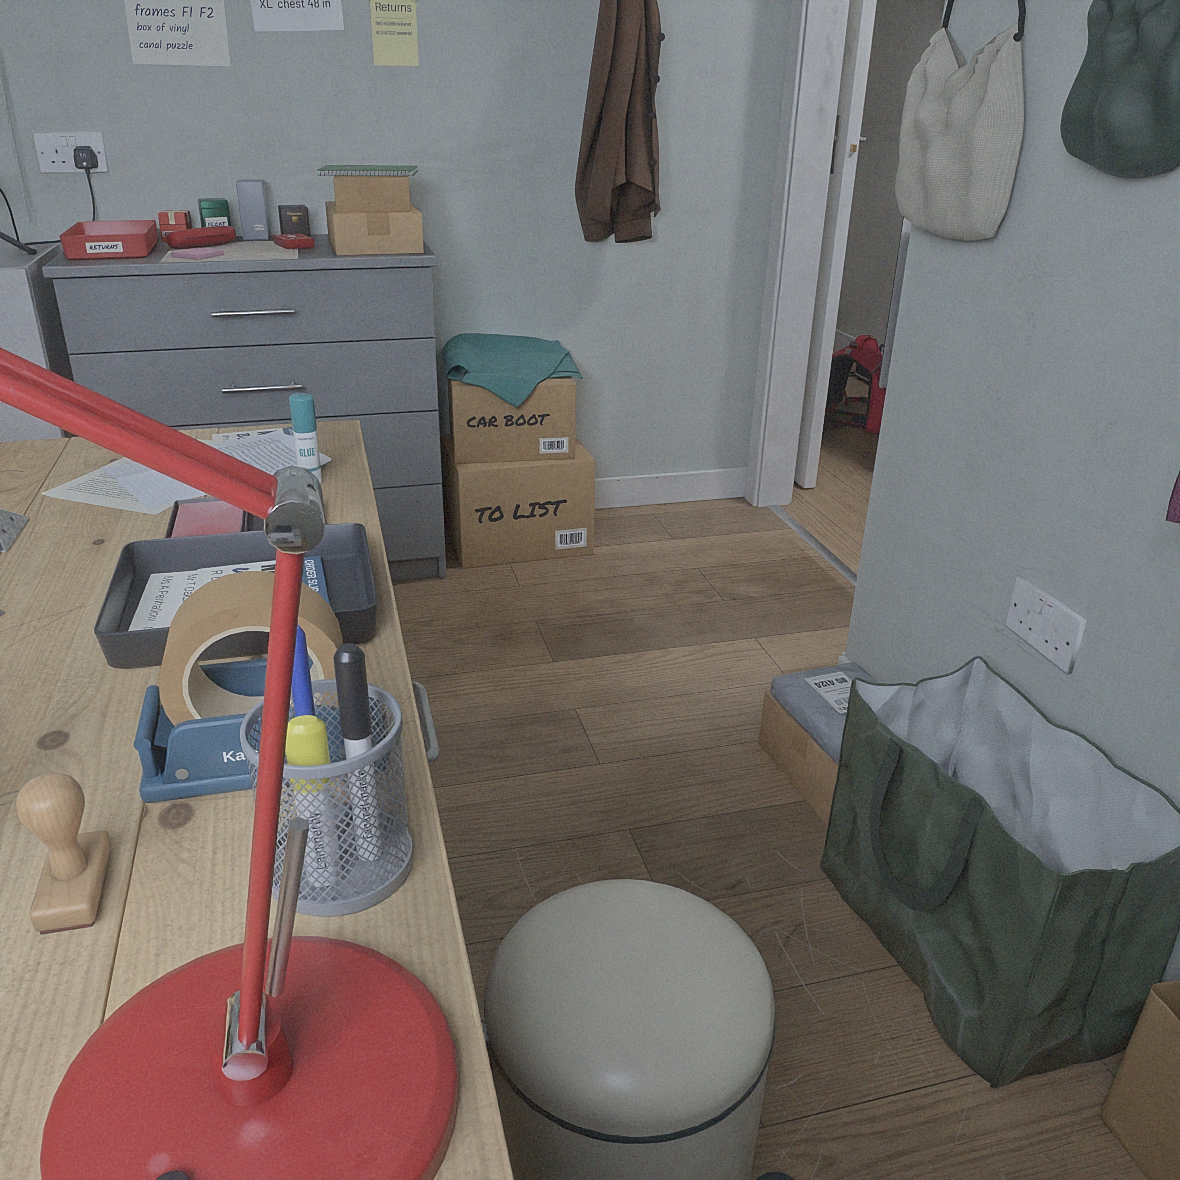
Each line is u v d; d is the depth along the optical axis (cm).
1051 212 136.4
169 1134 39.4
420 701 85.3
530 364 258.3
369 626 77.2
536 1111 78.6
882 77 423.8
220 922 52.2
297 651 50.7
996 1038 124.2
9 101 218.8
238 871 55.6
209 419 222.1
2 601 83.3
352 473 111.7
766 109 261.1
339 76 233.2
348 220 213.8
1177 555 121.6
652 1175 78.6
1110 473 130.9
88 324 207.3
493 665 218.9
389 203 216.7
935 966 134.8
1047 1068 129.1
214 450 30.8
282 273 212.5
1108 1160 119.1
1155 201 119.2
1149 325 122.1
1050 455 141.7
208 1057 42.5
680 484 302.5
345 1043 43.4
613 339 278.6
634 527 287.8
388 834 52.6
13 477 109.0
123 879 54.8
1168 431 121.0
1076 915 114.7
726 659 222.9
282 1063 40.9
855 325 466.8
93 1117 40.1
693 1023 79.1
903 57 407.6
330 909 52.3
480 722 199.5
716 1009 80.4
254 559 89.2
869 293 452.1
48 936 51.0
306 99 233.6
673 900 91.0
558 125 250.1
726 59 253.1
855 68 261.9
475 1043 45.9
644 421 292.0
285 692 32.9
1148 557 126.1
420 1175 38.9
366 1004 45.4
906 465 177.7
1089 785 136.3
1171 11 107.5
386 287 219.2
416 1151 39.4
